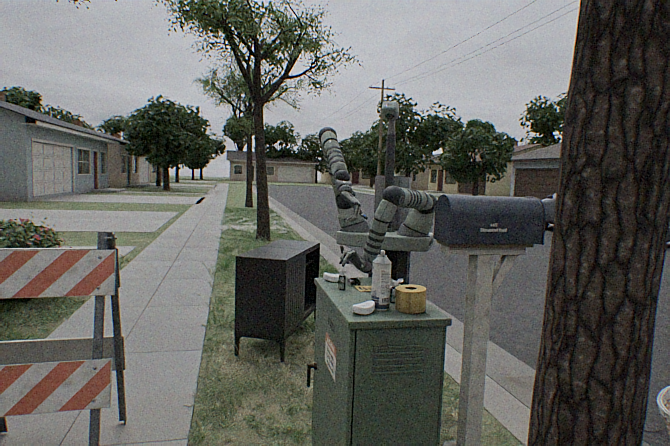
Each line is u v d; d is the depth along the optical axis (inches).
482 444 96.42
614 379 31.31
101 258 82.93
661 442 99.92
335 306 66.93
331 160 91.79
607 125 30.26
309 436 97.32
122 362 93.36
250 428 99.54
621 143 29.90
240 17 279.00
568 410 32.48
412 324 61.42
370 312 63.03
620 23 29.55
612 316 30.78
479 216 85.09
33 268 79.92
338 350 66.42
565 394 32.57
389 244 100.87
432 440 64.44
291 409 105.18
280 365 132.63
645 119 29.19
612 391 31.39
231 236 386.71
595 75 30.74
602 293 30.93
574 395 32.17
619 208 30.20
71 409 78.19
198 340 148.10
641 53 29.02
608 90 30.13
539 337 164.59
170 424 98.87
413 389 62.99
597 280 31.05
